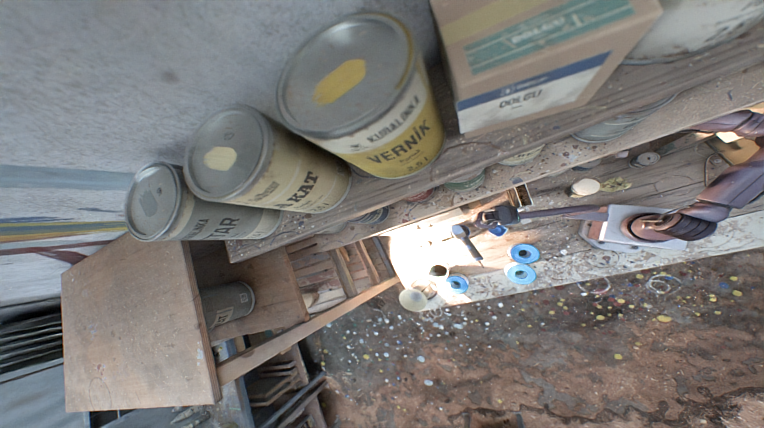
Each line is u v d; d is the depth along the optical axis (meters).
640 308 1.439
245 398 1.646
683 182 0.813
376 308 2.154
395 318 2.071
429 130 0.253
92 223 0.509
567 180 0.950
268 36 0.242
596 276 0.883
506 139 0.290
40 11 0.178
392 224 0.665
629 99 0.245
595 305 1.527
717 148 0.773
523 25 0.183
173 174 0.295
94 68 0.225
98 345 0.568
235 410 1.611
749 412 1.227
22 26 0.184
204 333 0.420
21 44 0.194
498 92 0.214
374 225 0.688
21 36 0.189
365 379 2.130
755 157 0.491
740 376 1.256
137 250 0.535
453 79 0.222
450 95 0.325
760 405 1.216
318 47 0.216
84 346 0.599
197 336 0.415
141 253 0.526
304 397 2.160
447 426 1.816
